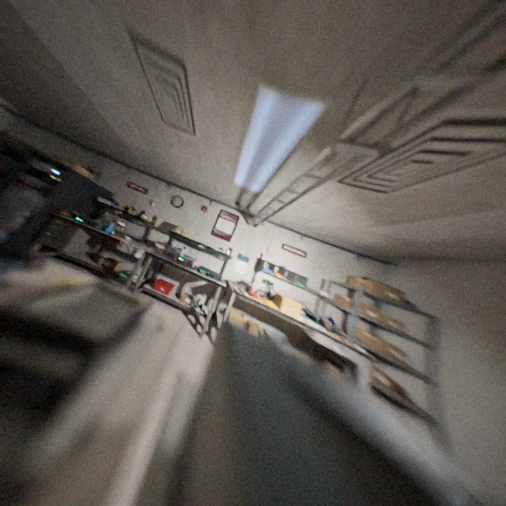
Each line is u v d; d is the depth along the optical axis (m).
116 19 1.053
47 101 2.319
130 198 2.804
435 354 1.946
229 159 1.654
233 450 0.130
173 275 2.535
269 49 0.837
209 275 1.877
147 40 1.037
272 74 0.901
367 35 0.744
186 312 2.190
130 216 2.370
